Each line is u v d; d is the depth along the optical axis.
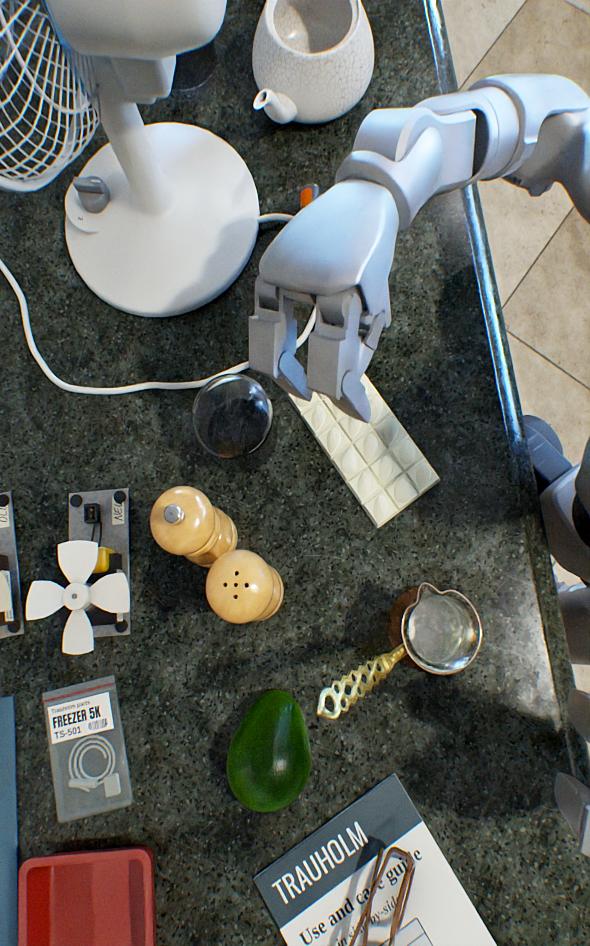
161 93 0.441
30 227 0.637
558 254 1.571
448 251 0.603
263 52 0.582
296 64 0.567
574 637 0.787
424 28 0.654
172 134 0.624
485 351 0.582
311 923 0.494
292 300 0.394
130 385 0.597
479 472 0.560
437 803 0.510
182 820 0.520
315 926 0.493
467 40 1.707
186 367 0.597
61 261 0.627
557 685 0.527
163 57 0.391
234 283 0.611
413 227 0.611
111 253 0.597
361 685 0.417
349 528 0.558
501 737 0.517
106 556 0.533
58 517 0.577
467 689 0.526
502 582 0.541
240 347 0.598
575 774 0.514
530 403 1.502
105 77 0.438
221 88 0.655
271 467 0.573
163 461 0.581
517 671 0.526
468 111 0.409
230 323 0.603
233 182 0.609
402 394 0.579
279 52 0.567
